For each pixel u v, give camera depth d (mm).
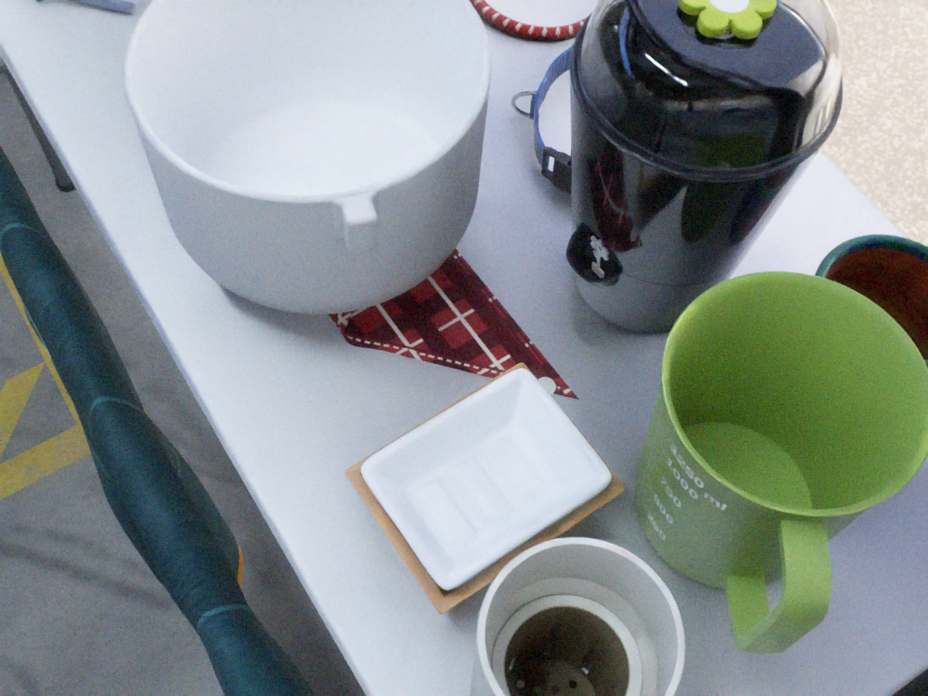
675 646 418
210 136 709
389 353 677
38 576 1416
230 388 663
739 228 568
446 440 609
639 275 620
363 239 551
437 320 689
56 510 1462
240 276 616
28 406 1537
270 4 672
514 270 709
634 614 465
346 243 564
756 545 525
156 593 1409
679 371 572
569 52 775
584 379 671
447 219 618
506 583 437
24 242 766
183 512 677
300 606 1404
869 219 735
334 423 653
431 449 605
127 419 705
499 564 574
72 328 734
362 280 613
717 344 575
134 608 1398
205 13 648
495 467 617
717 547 546
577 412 660
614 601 470
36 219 805
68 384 736
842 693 580
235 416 654
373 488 580
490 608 430
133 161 748
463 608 599
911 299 645
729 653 590
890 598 606
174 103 661
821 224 733
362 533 619
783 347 579
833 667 587
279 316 689
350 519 623
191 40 651
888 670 586
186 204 580
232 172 703
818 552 476
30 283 752
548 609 474
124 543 1441
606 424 656
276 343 679
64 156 749
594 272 693
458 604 600
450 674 581
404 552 576
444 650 588
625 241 595
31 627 1383
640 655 465
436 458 611
